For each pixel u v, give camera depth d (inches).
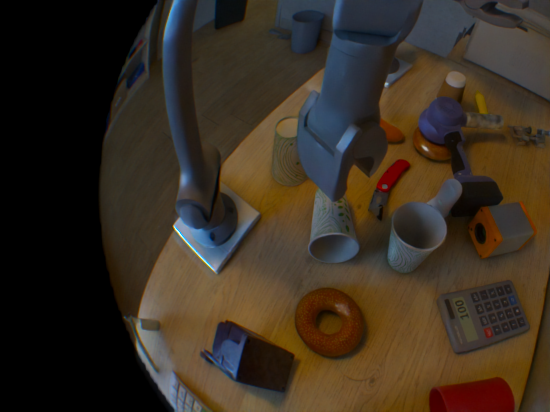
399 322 18.99
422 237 21.18
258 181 21.19
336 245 20.52
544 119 37.87
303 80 71.53
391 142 27.60
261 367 11.86
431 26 74.95
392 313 19.20
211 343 13.35
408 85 33.23
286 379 13.82
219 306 15.08
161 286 13.34
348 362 16.41
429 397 16.15
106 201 29.44
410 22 9.98
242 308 15.75
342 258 20.02
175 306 13.27
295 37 73.22
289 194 21.56
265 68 70.28
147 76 52.28
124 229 32.17
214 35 73.35
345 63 10.75
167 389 8.11
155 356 9.47
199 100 57.28
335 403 14.52
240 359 10.43
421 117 26.46
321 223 18.33
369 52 10.51
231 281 16.40
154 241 36.28
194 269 15.52
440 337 19.19
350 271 19.94
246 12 85.93
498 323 20.27
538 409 17.08
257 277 17.33
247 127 58.11
